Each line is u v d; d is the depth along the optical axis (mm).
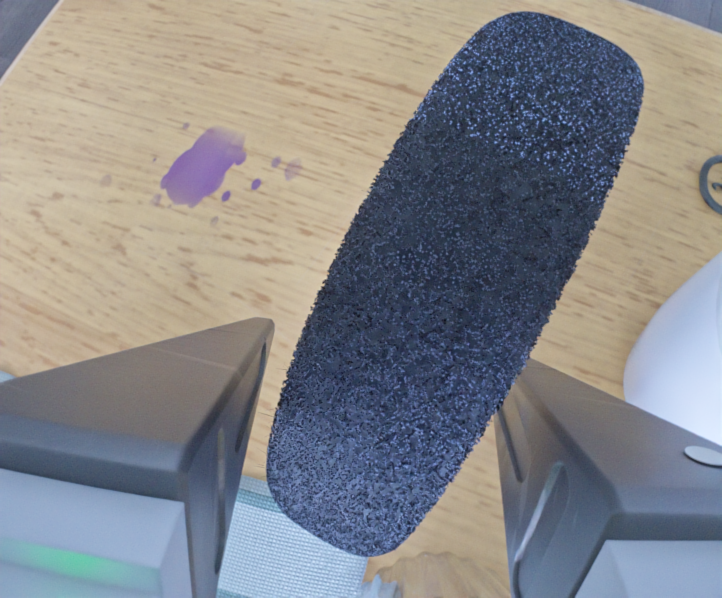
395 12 280
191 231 248
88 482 52
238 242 245
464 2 280
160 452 52
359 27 278
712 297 131
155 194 255
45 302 242
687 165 245
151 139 265
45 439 51
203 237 247
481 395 82
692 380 141
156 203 254
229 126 264
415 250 81
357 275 84
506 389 83
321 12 283
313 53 275
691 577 50
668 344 156
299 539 206
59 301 242
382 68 269
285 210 249
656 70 262
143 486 52
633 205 240
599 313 227
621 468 61
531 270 80
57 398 59
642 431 73
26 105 278
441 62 269
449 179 82
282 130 261
